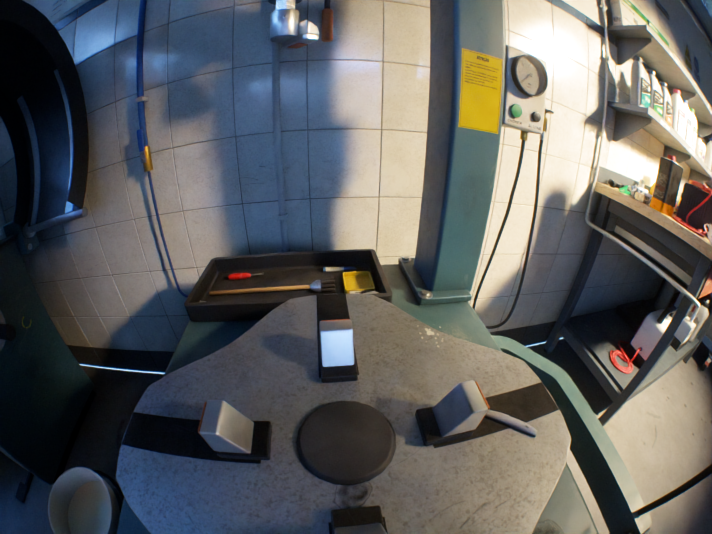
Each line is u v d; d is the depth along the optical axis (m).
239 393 0.295
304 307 0.438
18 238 0.494
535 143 0.736
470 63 0.352
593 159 0.766
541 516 0.207
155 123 0.586
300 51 0.554
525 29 0.513
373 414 0.273
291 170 0.733
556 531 0.182
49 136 0.455
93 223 0.696
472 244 0.548
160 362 1.069
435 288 0.597
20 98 0.290
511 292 1.070
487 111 0.402
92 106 0.491
